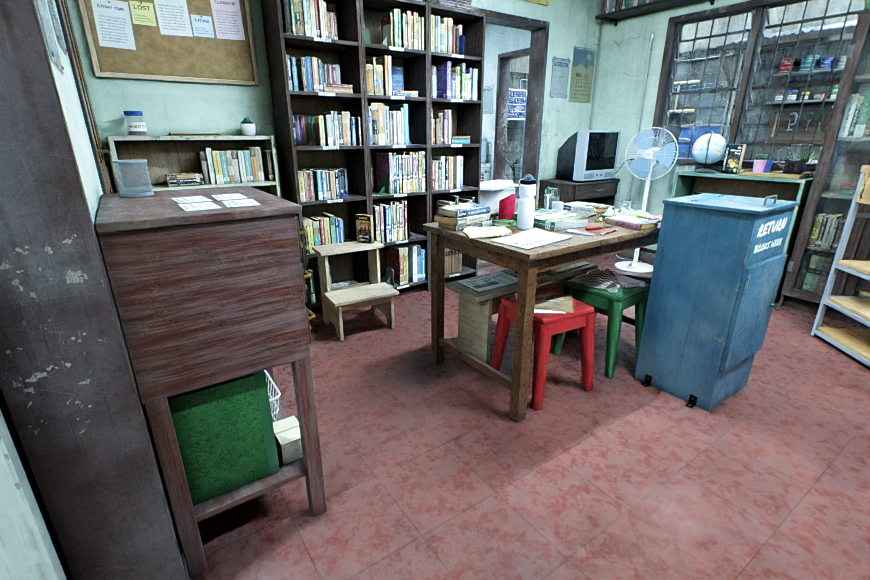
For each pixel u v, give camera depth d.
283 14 2.356
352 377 2.179
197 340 1.035
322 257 2.599
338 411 1.911
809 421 1.837
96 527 0.833
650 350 2.073
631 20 3.831
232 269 1.036
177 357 1.020
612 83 4.083
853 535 1.314
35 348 0.706
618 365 2.287
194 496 1.192
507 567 1.219
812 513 1.391
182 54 2.338
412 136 3.148
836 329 2.549
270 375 1.694
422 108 2.983
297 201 2.627
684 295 1.891
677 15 3.525
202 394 1.129
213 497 1.225
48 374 0.725
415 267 3.273
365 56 2.902
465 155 3.441
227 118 2.552
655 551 1.265
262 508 1.414
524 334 1.698
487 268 3.959
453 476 1.545
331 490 1.485
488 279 2.256
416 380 2.151
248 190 1.369
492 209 4.198
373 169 3.155
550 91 3.932
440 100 2.992
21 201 0.649
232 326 1.072
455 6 2.896
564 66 3.942
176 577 0.954
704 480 1.525
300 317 1.168
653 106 3.816
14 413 0.714
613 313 2.095
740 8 3.170
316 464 1.329
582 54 4.029
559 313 1.863
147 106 2.326
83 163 0.966
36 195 0.657
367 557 1.249
